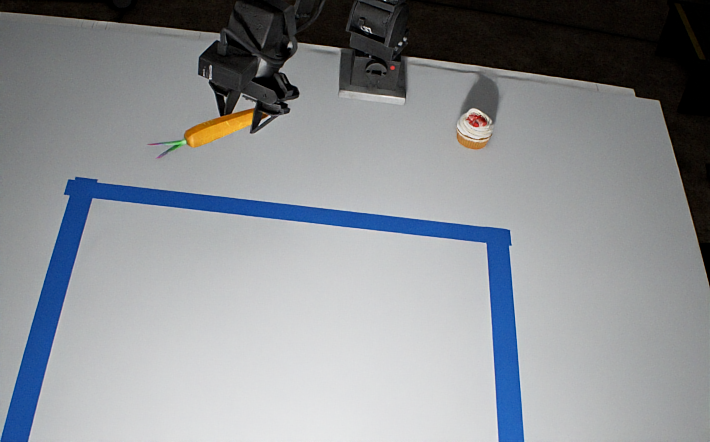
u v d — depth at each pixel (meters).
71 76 2.094
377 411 1.643
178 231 1.845
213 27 3.730
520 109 2.208
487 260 1.896
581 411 1.692
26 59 2.114
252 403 1.622
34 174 1.893
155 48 2.188
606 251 1.953
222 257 1.818
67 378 1.604
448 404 1.669
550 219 1.991
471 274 1.868
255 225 1.880
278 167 1.989
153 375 1.632
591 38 4.008
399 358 1.720
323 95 2.152
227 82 1.530
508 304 1.830
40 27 2.192
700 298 1.902
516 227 1.964
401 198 1.976
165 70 2.143
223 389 1.632
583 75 3.831
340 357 1.706
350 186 1.980
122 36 2.203
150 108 2.057
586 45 3.969
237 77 1.516
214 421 1.590
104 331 1.676
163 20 3.723
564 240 1.957
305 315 1.756
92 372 1.618
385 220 1.931
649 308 1.868
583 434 1.661
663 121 2.252
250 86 1.613
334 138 2.066
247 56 1.537
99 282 1.743
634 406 1.712
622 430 1.675
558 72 3.821
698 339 1.831
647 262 1.947
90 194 1.877
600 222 2.004
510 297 1.842
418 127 2.122
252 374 1.660
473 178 2.040
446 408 1.664
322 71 2.205
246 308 1.749
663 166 2.147
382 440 1.607
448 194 2.000
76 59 2.133
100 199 1.872
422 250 1.892
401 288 1.824
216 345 1.689
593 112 2.237
